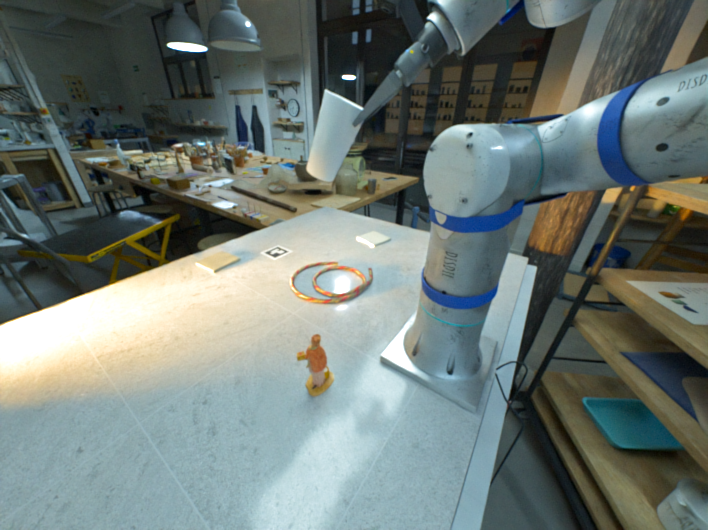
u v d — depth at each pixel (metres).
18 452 0.394
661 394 0.748
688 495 0.727
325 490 0.361
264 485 0.364
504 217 0.359
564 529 0.984
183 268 0.860
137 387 0.490
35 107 3.428
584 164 0.296
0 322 1.883
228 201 1.787
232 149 2.836
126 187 2.583
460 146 0.332
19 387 0.486
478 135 0.314
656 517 0.790
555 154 0.330
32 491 0.355
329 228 1.176
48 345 0.573
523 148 0.330
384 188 2.189
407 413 0.455
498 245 0.380
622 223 0.822
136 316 0.657
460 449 0.407
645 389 0.761
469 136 0.325
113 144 7.797
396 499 0.353
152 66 6.314
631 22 0.720
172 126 6.853
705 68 0.220
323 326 0.637
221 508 0.343
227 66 4.875
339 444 0.411
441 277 0.430
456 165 0.343
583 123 0.291
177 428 0.428
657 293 0.832
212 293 0.745
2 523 0.327
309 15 3.643
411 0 0.409
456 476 0.377
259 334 0.611
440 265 0.425
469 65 2.946
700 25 1.688
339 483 0.368
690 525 0.711
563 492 1.081
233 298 0.726
